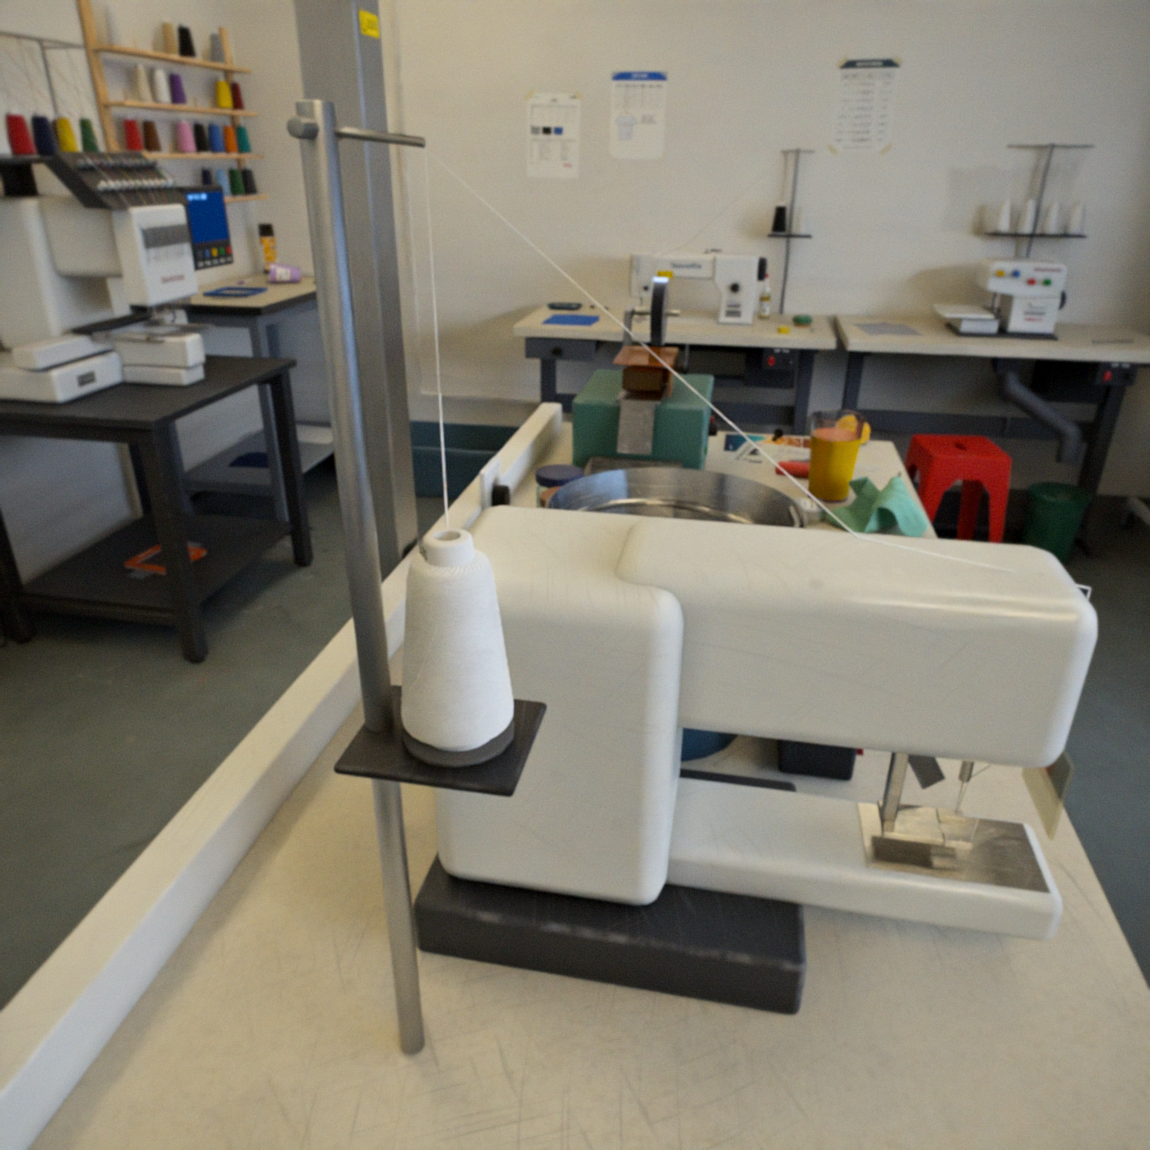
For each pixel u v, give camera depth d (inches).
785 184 126.55
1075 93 120.02
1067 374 123.70
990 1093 21.93
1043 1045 23.13
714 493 36.98
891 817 24.87
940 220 129.55
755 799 26.93
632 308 68.63
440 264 146.56
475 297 147.72
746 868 24.73
